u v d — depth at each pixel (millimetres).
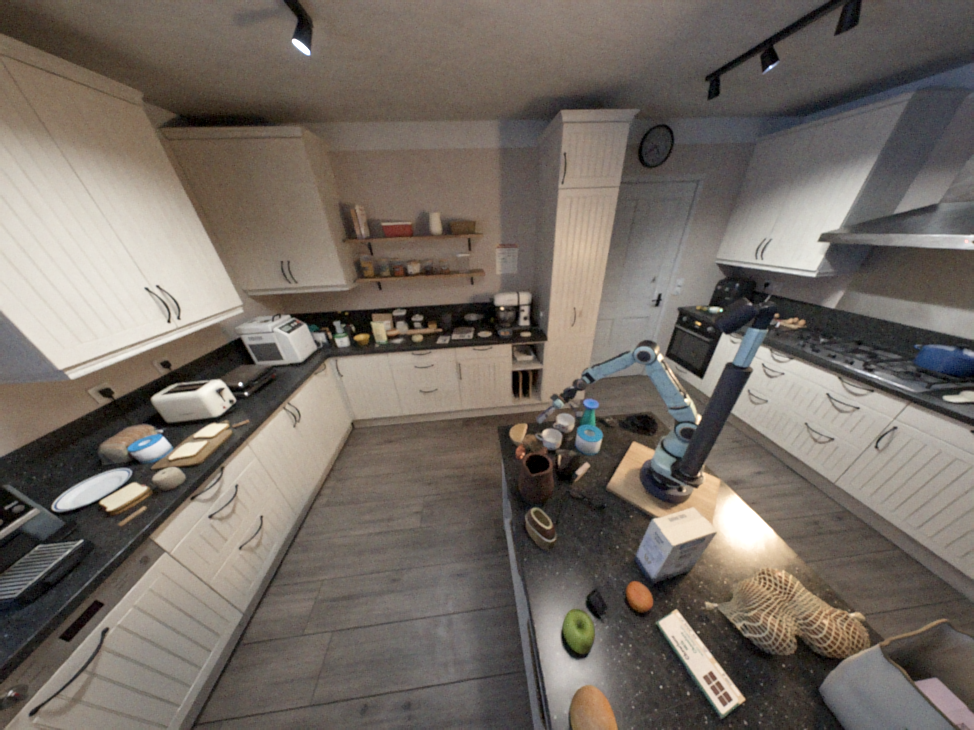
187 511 1098
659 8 1026
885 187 1748
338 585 1531
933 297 1705
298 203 1902
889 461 1564
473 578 1537
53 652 737
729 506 935
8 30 1004
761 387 2229
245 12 966
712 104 1936
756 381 2265
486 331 2550
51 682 730
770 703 557
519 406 2830
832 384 1785
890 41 1288
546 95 1694
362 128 2014
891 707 451
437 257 2510
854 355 1849
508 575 1544
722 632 654
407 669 1230
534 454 961
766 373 2183
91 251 1034
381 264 2490
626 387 3219
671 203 2497
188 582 1080
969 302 1584
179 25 1013
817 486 1964
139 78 1338
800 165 2033
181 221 1376
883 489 1596
